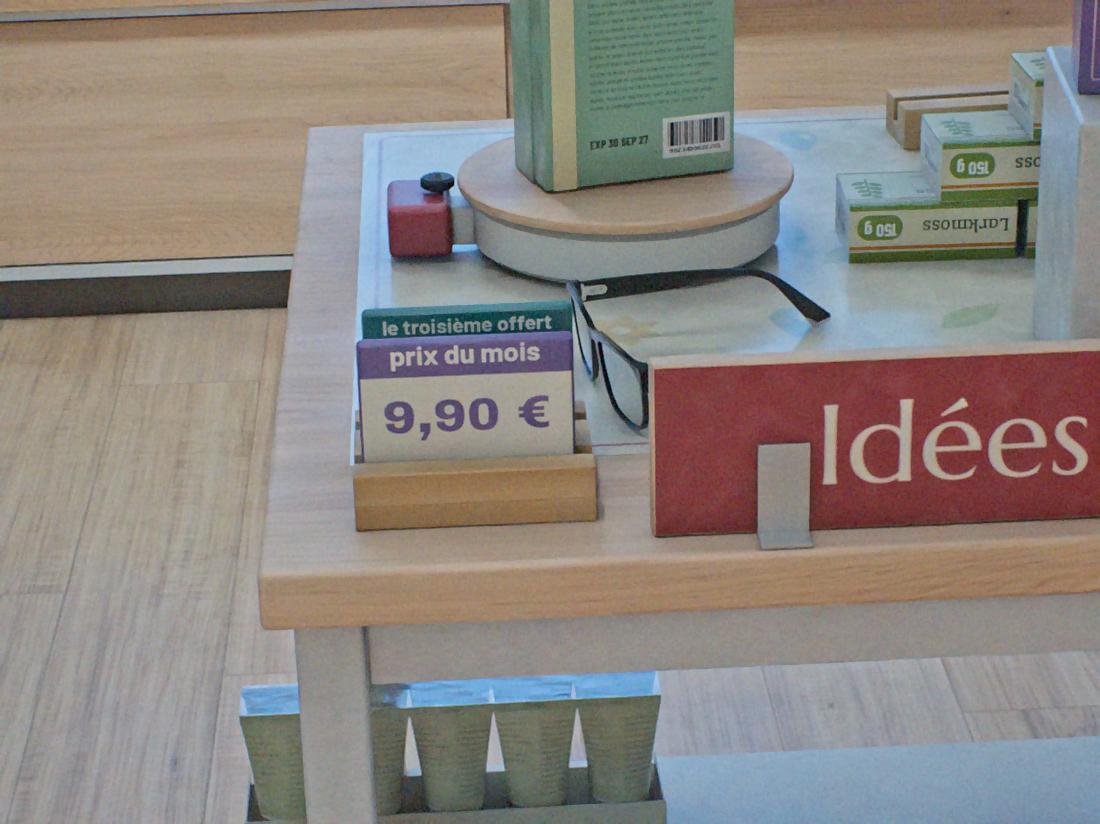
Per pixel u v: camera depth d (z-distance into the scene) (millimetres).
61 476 3217
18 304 3716
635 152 1545
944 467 1212
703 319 1474
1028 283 1514
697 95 1543
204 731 2636
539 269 1523
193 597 2909
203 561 2991
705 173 1568
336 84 3578
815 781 1984
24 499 3158
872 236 1545
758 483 1207
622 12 1511
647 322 1472
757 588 1209
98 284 3711
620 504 1253
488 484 1226
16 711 2682
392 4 3538
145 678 2740
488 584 1202
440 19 3551
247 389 3459
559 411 1232
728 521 1217
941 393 1197
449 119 3605
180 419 3372
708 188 1542
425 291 1526
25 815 2497
